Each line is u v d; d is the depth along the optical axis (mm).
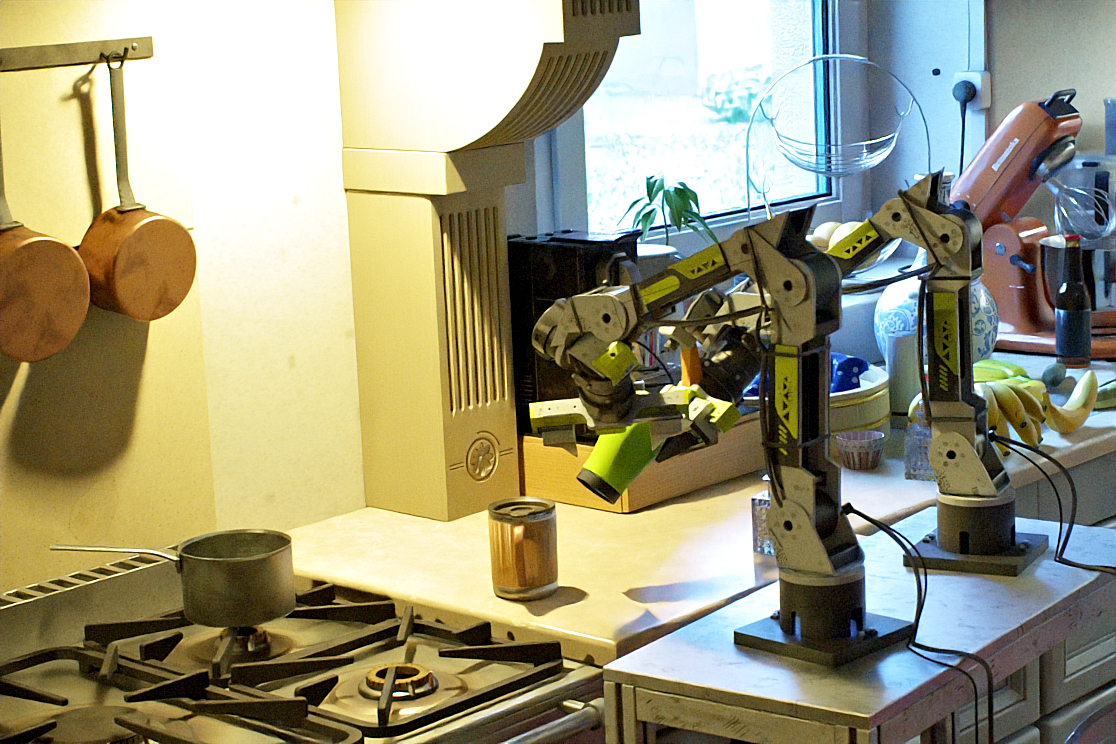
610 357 2614
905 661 2445
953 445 2775
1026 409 3507
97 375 2955
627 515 3229
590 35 2970
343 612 2844
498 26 3007
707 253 2494
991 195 4268
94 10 2899
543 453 3317
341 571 3013
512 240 3309
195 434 3081
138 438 3012
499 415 3293
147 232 2884
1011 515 2787
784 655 2480
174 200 3019
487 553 3067
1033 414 3506
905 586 2714
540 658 2664
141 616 2968
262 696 2582
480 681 2680
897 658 2456
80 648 2788
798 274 2428
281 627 2924
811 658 2453
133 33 2946
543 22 2952
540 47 2963
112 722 2506
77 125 2896
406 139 3159
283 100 3165
